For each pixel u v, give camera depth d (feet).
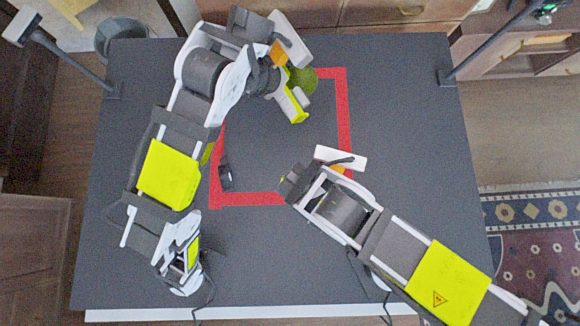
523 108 5.393
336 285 2.314
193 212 1.306
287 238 2.411
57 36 5.845
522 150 5.178
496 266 4.639
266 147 2.620
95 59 5.698
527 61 5.368
